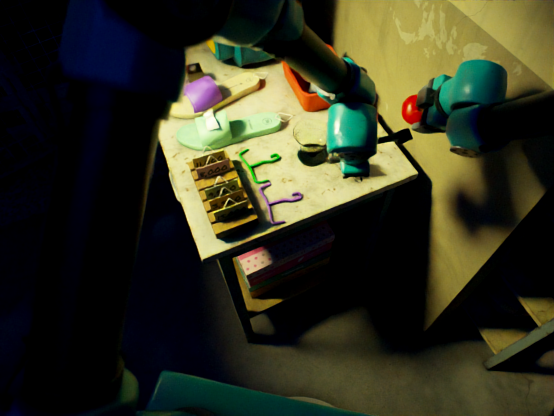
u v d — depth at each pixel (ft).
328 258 4.354
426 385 4.548
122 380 1.165
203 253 2.537
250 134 3.171
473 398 4.534
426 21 2.782
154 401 1.811
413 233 4.005
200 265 5.014
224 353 4.419
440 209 3.427
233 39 1.258
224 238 2.626
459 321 5.097
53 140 0.948
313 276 4.346
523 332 4.656
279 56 1.495
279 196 2.904
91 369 1.025
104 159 0.960
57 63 0.905
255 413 1.852
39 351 0.986
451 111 2.144
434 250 3.748
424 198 3.599
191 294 4.768
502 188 2.673
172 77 1.004
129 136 0.986
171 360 4.280
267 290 4.133
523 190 2.511
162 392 1.840
